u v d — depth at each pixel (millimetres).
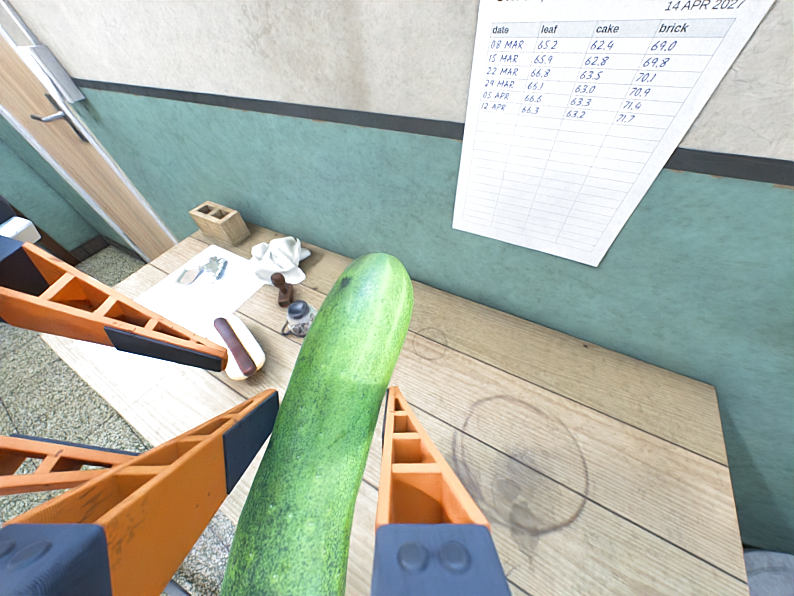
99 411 1322
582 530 334
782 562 465
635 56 247
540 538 332
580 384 445
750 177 263
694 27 222
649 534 328
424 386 461
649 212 321
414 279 618
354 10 329
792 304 314
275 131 521
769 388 392
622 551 320
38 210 1825
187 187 861
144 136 777
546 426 410
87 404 1349
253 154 598
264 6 377
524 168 354
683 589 299
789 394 384
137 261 2039
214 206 738
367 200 526
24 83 961
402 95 368
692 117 255
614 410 417
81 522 62
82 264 2063
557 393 439
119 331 99
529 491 362
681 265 342
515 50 283
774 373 375
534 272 452
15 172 1698
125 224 1603
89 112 842
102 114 810
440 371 476
